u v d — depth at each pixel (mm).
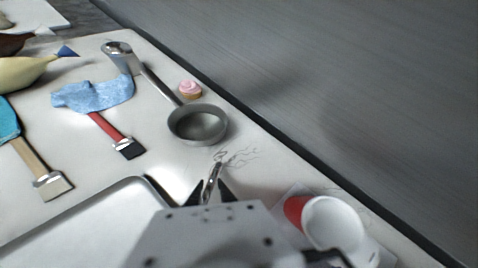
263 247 100
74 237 232
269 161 345
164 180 294
